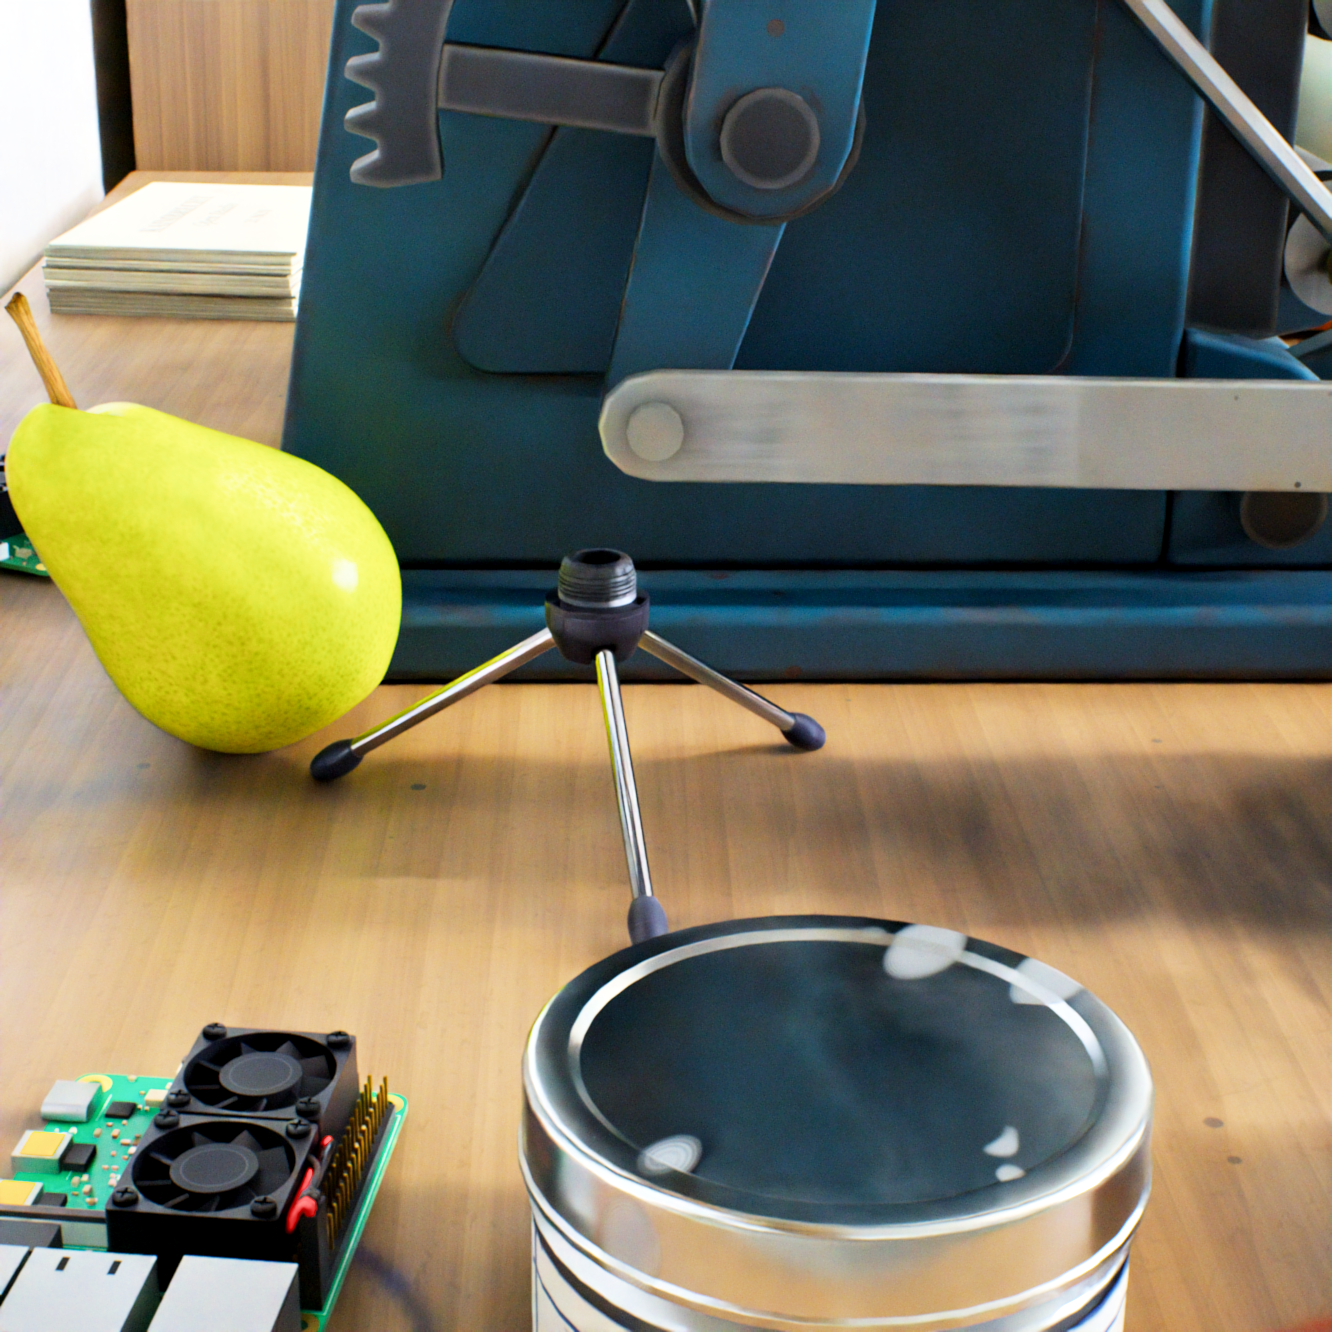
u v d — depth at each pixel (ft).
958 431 1.820
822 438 1.818
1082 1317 0.987
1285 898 1.567
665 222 1.780
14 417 2.632
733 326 1.810
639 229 1.782
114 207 3.321
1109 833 1.657
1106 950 1.495
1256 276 1.921
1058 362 1.912
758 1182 0.952
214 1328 1.043
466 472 1.930
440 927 1.511
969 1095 1.016
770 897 1.557
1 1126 1.287
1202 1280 1.172
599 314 1.882
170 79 4.176
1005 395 1.812
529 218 1.854
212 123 4.205
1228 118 1.813
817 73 1.566
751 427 1.813
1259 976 1.466
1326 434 1.833
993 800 1.707
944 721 1.845
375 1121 1.247
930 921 1.528
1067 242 1.877
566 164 1.840
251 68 4.175
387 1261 1.177
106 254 3.084
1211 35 1.853
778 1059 1.042
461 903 1.543
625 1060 1.039
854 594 1.920
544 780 1.728
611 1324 0.982
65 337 2.988
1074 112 1.842
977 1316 0.936
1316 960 1.486
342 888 1.560
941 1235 0.920
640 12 1.802
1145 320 1.908
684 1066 1.035
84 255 3.087
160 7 4.132
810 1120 0.996
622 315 1.804
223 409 2.677
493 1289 1.157
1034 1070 1.036
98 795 1.692
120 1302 1.046
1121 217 1.879
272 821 1.656
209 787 1.708
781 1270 0.925
